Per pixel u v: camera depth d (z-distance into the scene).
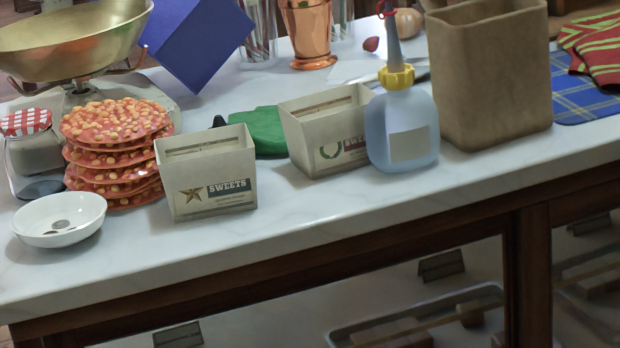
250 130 1.297
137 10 1.373
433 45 1.134
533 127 1.124
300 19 1.470
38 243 1.088
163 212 1.145
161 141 1.153
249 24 1.473
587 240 1.677
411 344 1.483
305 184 1.136
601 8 1.449
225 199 1.098
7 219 1.212
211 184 1.092
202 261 1.041
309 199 1.099
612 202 1.115
